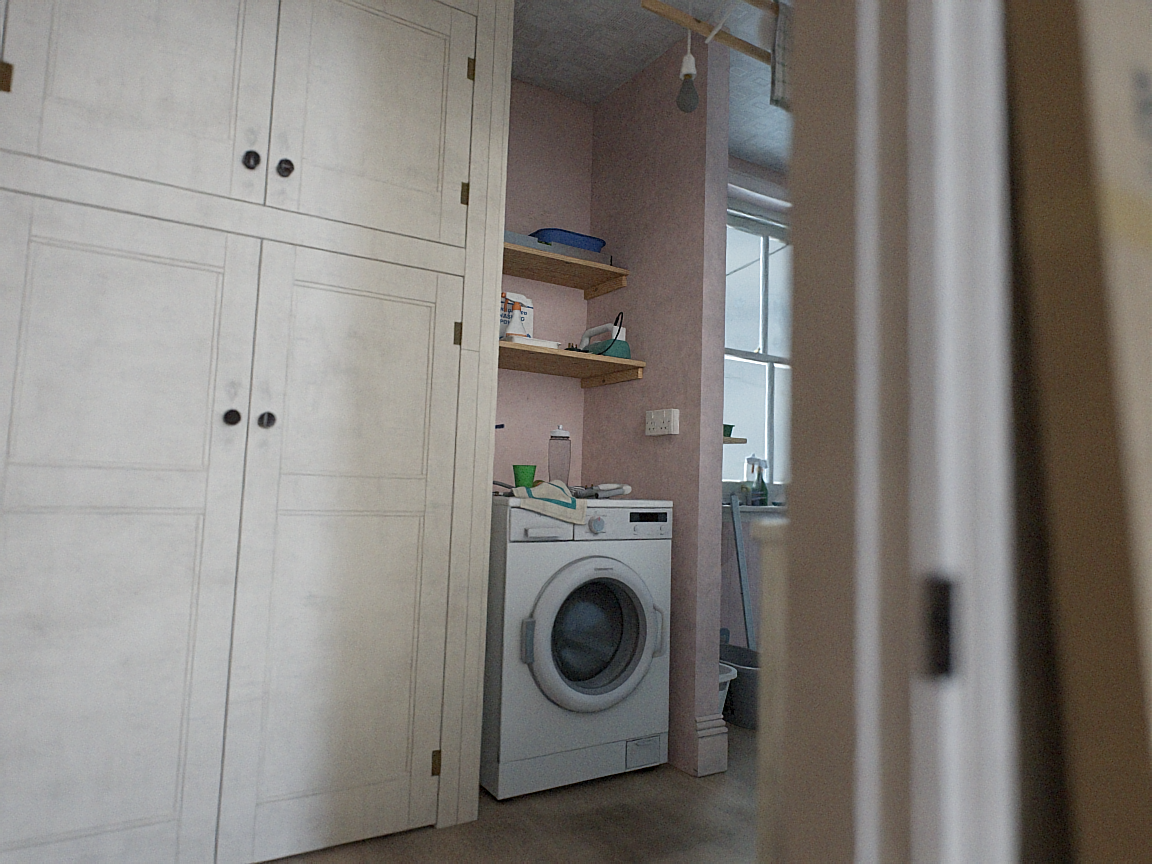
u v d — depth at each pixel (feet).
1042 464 2.181
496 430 9.423
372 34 6.492
